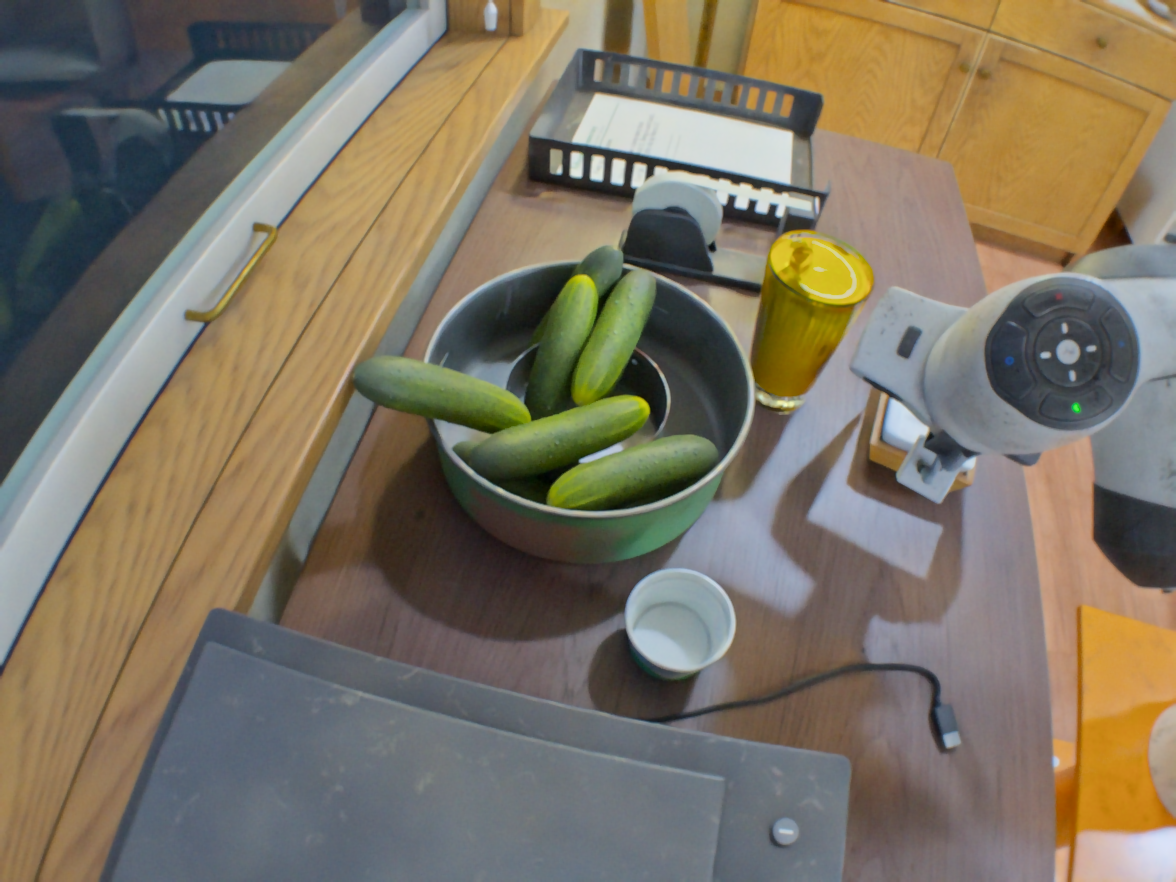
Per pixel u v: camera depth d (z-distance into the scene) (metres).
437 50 0.768
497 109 0.689
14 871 0.262
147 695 0.332
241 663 0.306
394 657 0.491
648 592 0.507
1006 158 1.825
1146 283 0.299
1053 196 1.870
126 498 0.401
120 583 0.367
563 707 0.317
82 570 0.369
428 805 0.278
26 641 0.337
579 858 0.270
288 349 0.482
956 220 0.869
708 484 0.519
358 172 0.611
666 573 0.500
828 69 1.769
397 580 0.527
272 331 0.491
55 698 0.322
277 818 0.267
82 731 0.314
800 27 1.696
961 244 0.838
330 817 0.270
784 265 0.551
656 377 0.598
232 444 0.431
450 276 0.726
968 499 0.607
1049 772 0.459
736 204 0.831
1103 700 0.666
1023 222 1.961
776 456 0.620
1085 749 0.633
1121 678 0.682
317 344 0.486
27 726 0.309
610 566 0.548
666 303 0.629
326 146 0.605
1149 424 0.304
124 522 0.391
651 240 0.724
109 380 0.398
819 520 0.584
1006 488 0.617
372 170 0.614
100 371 0.401
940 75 1.696
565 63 1.143
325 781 0.279
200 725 0.286
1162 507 0.298
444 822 0.274
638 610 0.516
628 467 0.499
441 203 0.589
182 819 0.260
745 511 0.585
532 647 0.504
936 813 0.442
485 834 0.273
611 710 0.481
